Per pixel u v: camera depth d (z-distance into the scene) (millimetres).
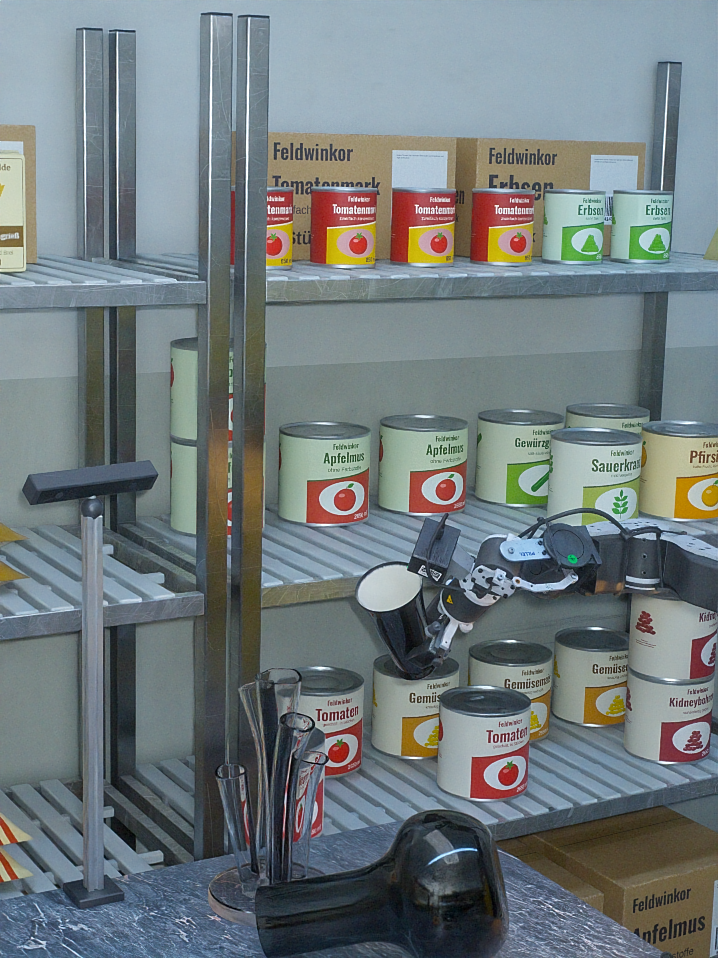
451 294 2544
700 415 3500
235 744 2503
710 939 3135
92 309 2756
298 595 2503
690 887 3084
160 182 2824
